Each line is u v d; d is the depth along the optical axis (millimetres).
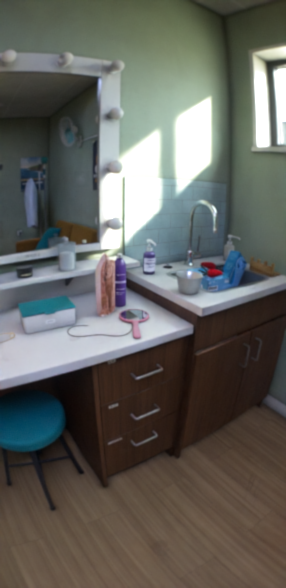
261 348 1385
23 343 937
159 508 1070
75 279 1328
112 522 995
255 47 1161
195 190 1537
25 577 669
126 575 738
